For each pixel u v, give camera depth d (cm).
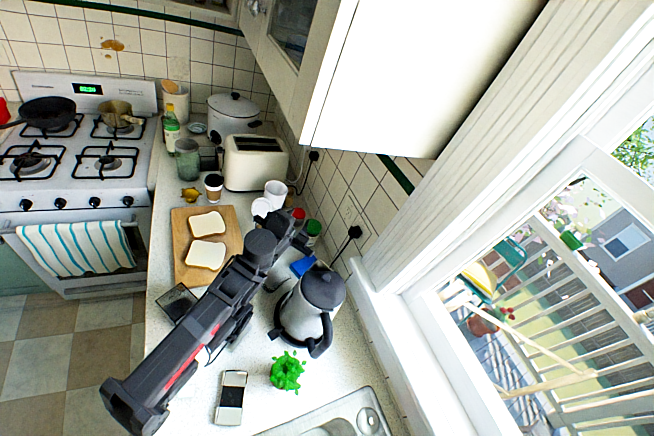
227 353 59.5
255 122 111.5
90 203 80.3
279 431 51.7
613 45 23.1
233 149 86.8
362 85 31.1
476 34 30.4
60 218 80.9
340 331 73.9
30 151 74.7
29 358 97.1
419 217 52.9
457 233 49.7
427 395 52.2
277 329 64.3
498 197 43.0
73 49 86.5
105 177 82.3
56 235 78.8
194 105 126.0
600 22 23.9
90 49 89.4
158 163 95.2
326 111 32.2
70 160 83.1
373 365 69.9
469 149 41.7
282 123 135.0
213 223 81.3
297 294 57.2
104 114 92.7
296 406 56.6
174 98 106.8
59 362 101.9
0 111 75.6
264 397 55.7
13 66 80.1
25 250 83.7
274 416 53.7
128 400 28.4
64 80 89.2
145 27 92.4
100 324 120.6
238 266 45.0
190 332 36.6
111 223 86.1
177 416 47.4
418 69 31.9
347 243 77.4
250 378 57.5
